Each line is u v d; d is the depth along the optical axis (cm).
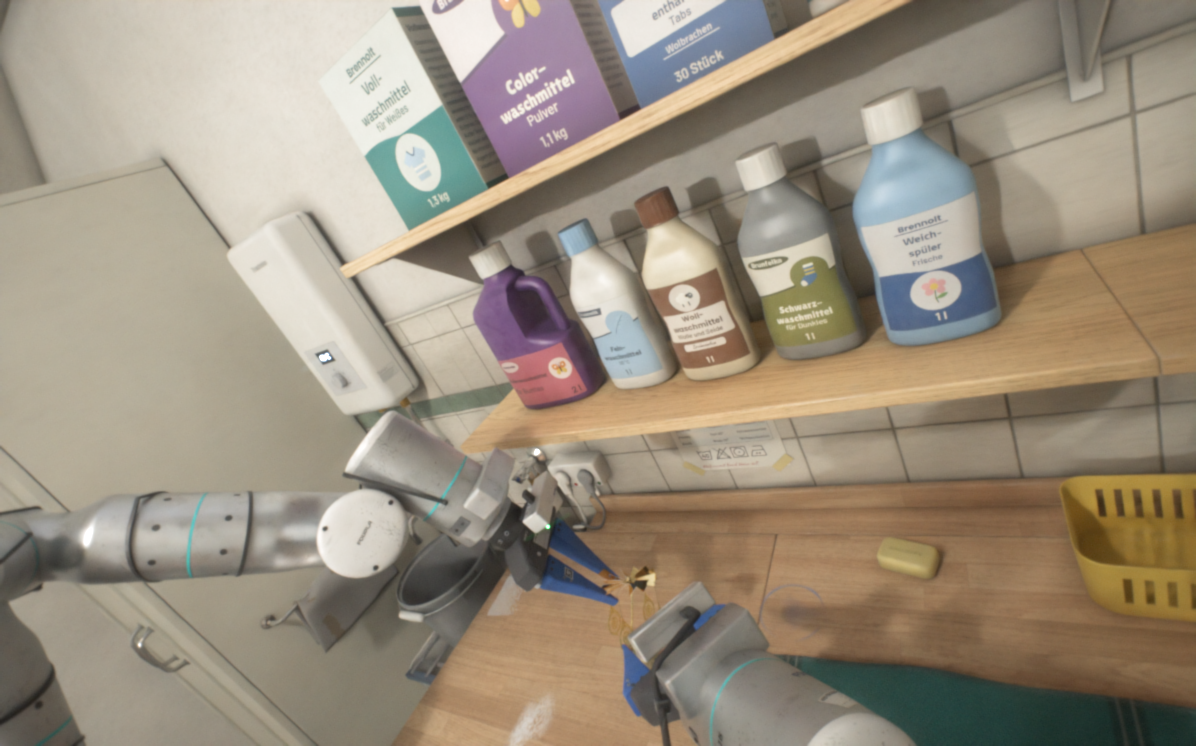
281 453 137.7
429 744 92.2
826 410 60.0
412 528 141.7
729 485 107.5
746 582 91.9
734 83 46.6
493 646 105.4
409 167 76.2
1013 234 65.2
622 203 85.2
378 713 145.6
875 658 72.2
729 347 71.0
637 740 76.9
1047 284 59.5
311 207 116.4
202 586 119.5
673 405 73.5
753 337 72.2
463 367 122.9
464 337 117.2
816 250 60.5
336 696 137.8
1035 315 55.9
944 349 57.7
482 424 99.3
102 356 112.8
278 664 128.6
